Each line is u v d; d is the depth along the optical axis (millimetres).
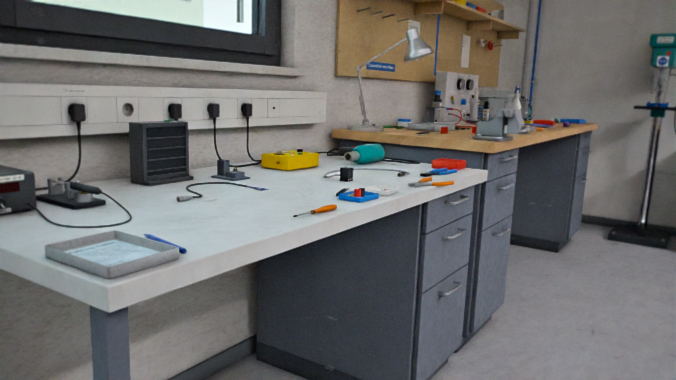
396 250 1798
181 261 886
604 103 4680
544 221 3928
